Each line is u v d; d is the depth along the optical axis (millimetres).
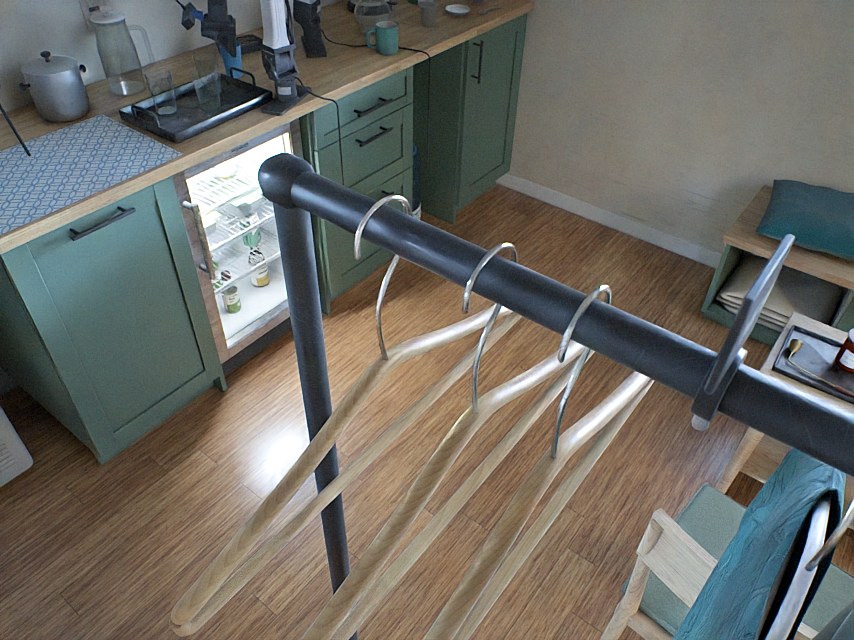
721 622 418
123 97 2017
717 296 2589
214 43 2370
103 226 1621
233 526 1946
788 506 426
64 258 1632
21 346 1864
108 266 1740
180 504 1998
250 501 2010
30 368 1946
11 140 1800
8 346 1980
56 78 1802
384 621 1747
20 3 1860
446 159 2960
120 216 1647
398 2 2759
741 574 456
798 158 2496
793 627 415
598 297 2763
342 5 2717
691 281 2854
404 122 2477
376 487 2055
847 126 2343
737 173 2666
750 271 2632
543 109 3064
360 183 2423
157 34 2216
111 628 1722
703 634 493
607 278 2860
